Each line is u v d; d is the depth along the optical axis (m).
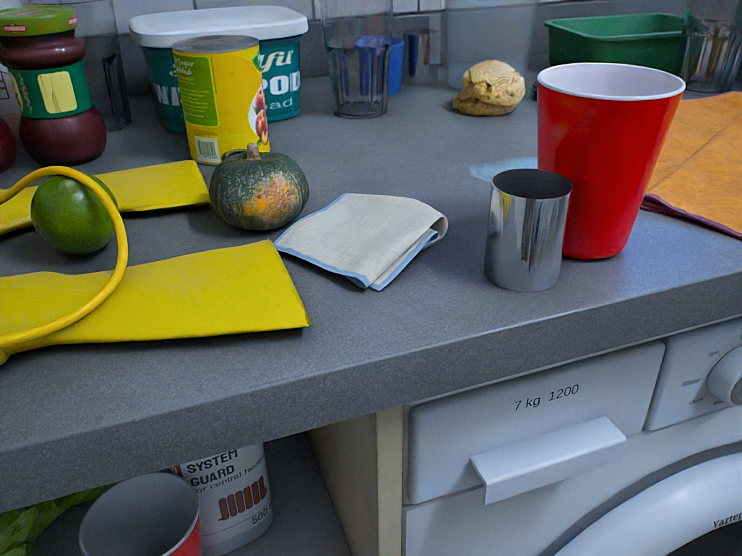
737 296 0.412
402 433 0.395
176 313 0.342
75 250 0.412
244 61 0.537
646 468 0.559
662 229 0.451
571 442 0.467
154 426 0.300
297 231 0.434
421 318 0.360
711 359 0.503
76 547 0.566
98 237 0.412
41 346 0.331
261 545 0.564
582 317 0.369
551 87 0.364
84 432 0.288
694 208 0.466
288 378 0.317
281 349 0.338
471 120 0.679
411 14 0.867
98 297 0.343
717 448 0.604
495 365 0.363
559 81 0.412
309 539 0.569
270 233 0.456
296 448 0.664
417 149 0.603
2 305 0.341
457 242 0.439
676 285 0.386
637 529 0.544
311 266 0.414
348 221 0.435
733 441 0.591
